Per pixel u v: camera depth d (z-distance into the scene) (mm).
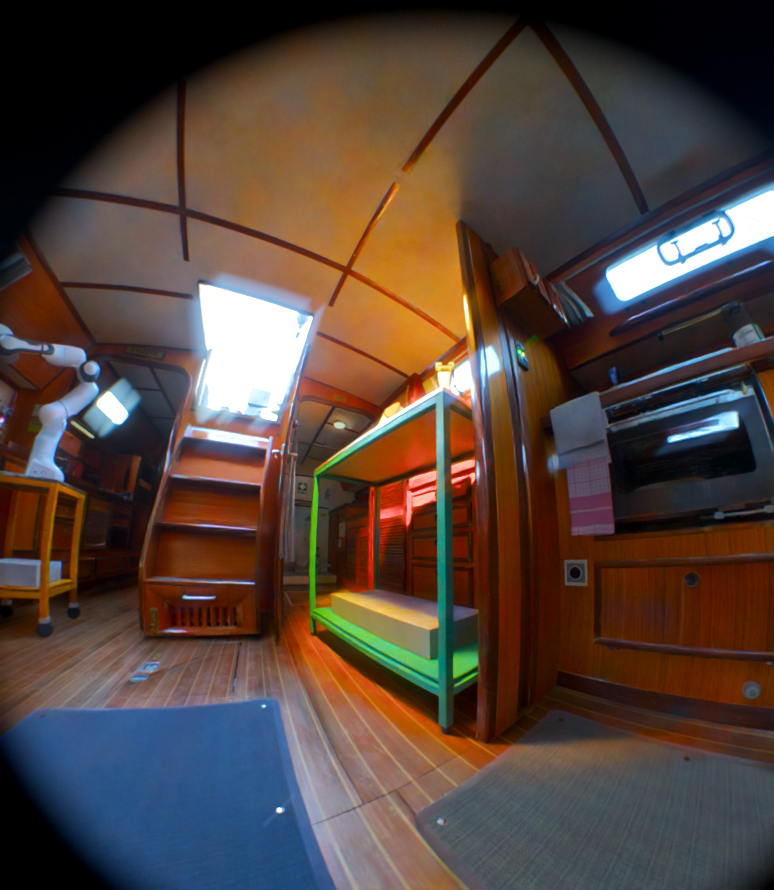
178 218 495
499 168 538
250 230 682
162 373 1224
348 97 284
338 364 1785
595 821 225
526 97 283
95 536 1159
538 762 391
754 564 348
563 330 1084
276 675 738
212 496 1252
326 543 3697
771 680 270
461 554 1221
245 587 1088
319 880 147
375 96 293
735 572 381
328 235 812
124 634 685
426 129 415
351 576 2716
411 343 1574
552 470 827
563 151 431
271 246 796
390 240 877
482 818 271
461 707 642
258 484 1384
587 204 599
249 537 1294
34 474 447
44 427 490
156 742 282
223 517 1252
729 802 155
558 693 664
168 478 1025
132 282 642
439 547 604
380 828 251
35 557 574
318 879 148
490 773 378
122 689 384
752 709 281
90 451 1432
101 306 642
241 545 1260
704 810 166
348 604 1069
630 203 534
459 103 326
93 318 667
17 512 455
